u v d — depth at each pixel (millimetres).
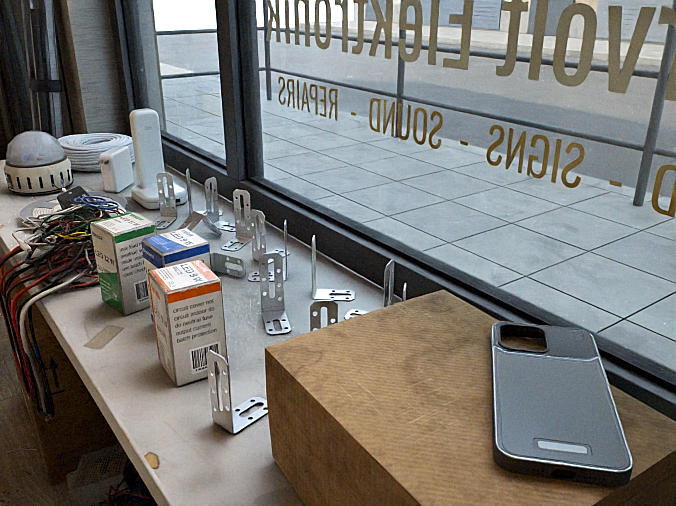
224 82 1121
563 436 397
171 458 565
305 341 522
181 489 531
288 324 779
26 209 1124
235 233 1065
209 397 648
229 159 1178
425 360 496
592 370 464
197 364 664
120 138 1457
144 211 1164
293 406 489
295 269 934
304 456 491
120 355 719
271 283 891
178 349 645
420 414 435
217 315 656
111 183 1245
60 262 923
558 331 514
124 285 786
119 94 1604
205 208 1180
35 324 1299
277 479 542
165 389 660
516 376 457
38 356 889
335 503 461
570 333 512
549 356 481
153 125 1179
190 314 639
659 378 585
